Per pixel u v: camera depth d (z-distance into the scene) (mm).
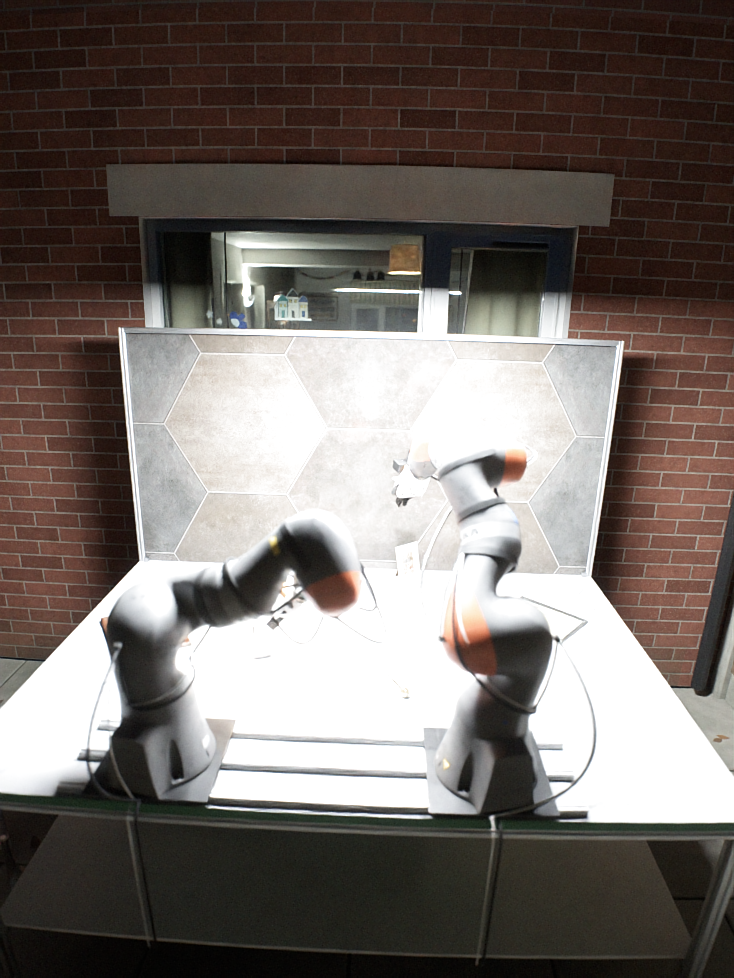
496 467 1410
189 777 1350
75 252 2494
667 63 2209
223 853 1779
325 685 1761
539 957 1500
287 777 1410
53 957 1660
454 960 1707
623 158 2319
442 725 1603
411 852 1804
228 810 1314
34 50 2262
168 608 1271
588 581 2474
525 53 2220
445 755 1380
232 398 2345
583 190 2352
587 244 2421
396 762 1467
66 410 2702
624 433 2649
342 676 1806
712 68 2207
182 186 2396
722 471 2685
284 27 2220
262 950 1721
